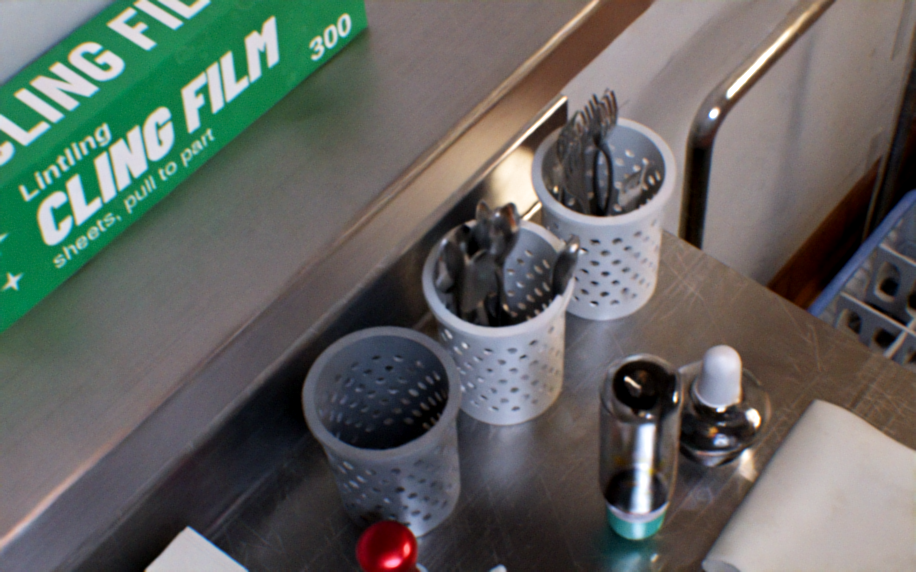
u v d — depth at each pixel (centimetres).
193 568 104.7
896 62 213.9
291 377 113.6
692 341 122.9
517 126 72.5
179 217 66.2
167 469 107.3
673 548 112.0
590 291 121.3
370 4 73.5
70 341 62.6
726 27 157.2
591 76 137.7
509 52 70.9
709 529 112.7
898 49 210.3
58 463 59.1
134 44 62.8
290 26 67.7
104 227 64.6
